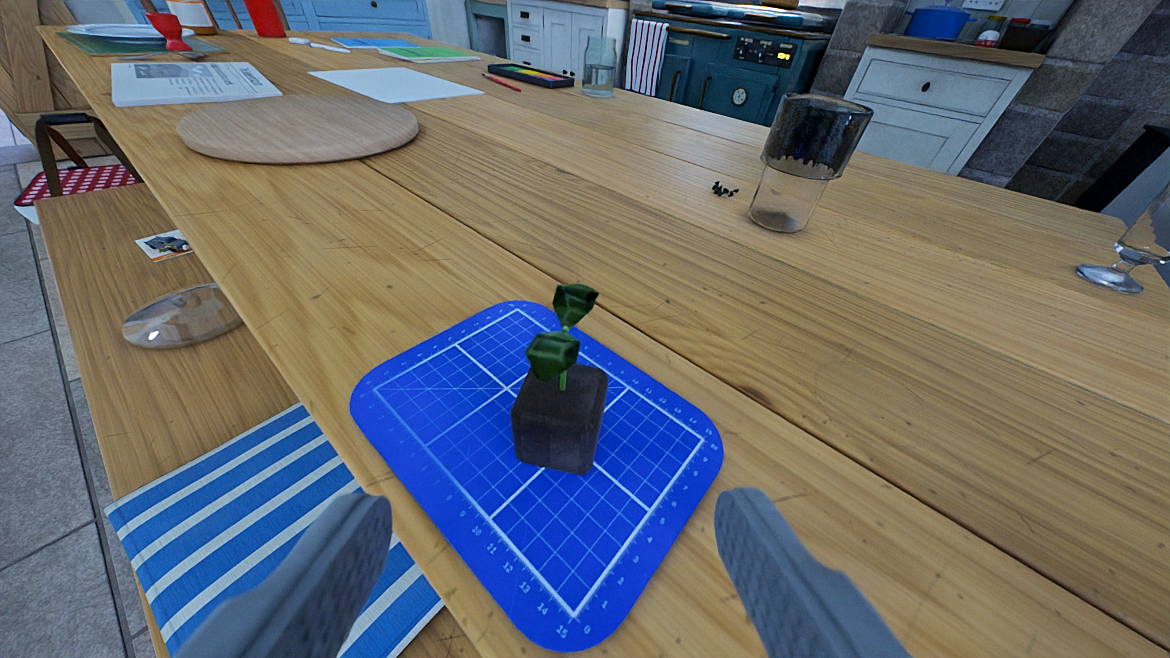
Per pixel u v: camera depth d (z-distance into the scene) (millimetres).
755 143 663
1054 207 548
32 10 1704
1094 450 217
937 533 172
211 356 574
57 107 1886
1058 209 543
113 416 488
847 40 1804
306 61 836
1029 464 205
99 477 844
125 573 721
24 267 1339
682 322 270
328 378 205
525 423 150
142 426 481
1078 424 231
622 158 533
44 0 1722
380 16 2380
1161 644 149
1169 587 164
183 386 530
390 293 263
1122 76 1577
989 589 156
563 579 143
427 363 216
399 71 841
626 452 185
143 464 447
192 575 342
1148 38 1499
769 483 182
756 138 691
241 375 553
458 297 267
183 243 755
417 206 365
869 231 421
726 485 180
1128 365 280
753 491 100
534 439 156
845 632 64
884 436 210
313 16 2151
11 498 797
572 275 302
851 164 619
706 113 815
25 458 860
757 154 613
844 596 71
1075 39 1391
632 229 372
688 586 147
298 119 467
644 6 2324
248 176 380
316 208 344
